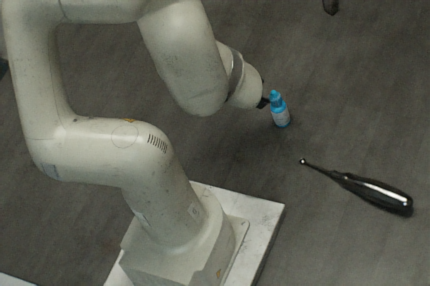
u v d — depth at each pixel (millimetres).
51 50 1059
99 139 1054
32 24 1013
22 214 1402
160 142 1051
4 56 2654
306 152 1332
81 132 1066
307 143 1340
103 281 1300
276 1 1509
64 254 1342
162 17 1081
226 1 1538
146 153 1040
